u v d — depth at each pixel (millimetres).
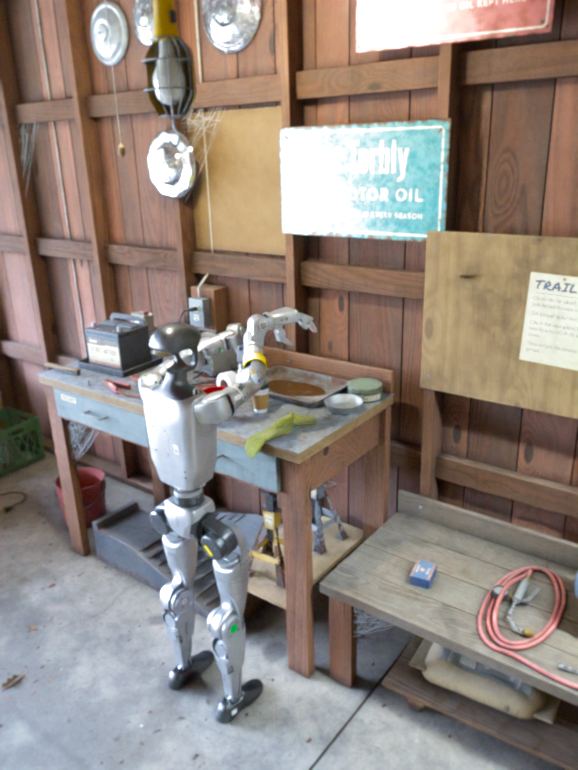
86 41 2975
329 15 2227
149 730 2116
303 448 1998
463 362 2195
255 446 2047
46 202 3522
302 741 2058
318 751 2022
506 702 1982
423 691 2116
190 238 2891
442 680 2091
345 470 2789
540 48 1829
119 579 2874
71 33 2906
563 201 1954
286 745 2046
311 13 2267
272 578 2396
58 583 2860
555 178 1948
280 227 2609
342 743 2047
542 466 2243
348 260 2472
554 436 2186
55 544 3148
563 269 1912
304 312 2641
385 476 2491
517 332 2052
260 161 2573
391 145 2132
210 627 2048
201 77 2630
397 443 2555
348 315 2546
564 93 1867
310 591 2189
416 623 1945
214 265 2838
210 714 2169
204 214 2837
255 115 2523
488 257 2037
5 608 2711
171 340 1751
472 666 2092
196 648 2459
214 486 3349
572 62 1791
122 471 3680
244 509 3271
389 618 1998
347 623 2166
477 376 2179
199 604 2623
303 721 2130
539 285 1966
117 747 2058
